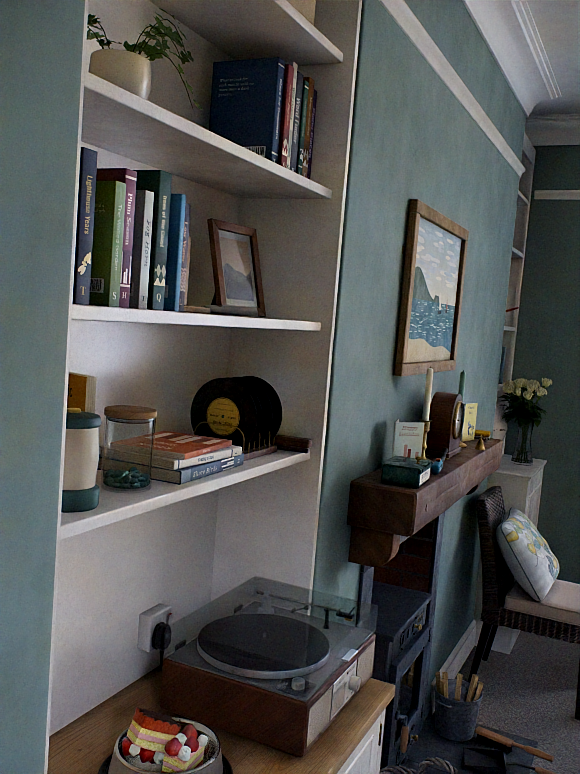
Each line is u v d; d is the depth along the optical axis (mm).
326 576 1997
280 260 1912
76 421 1165
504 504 3830
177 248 1370
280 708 1503
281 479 1940
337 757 1523
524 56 3276
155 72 1586
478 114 2876
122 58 1219
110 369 1561
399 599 2811
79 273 1148
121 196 1210
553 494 4458
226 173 1614
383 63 1958
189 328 1808
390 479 2070
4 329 917
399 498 2021
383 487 2043
